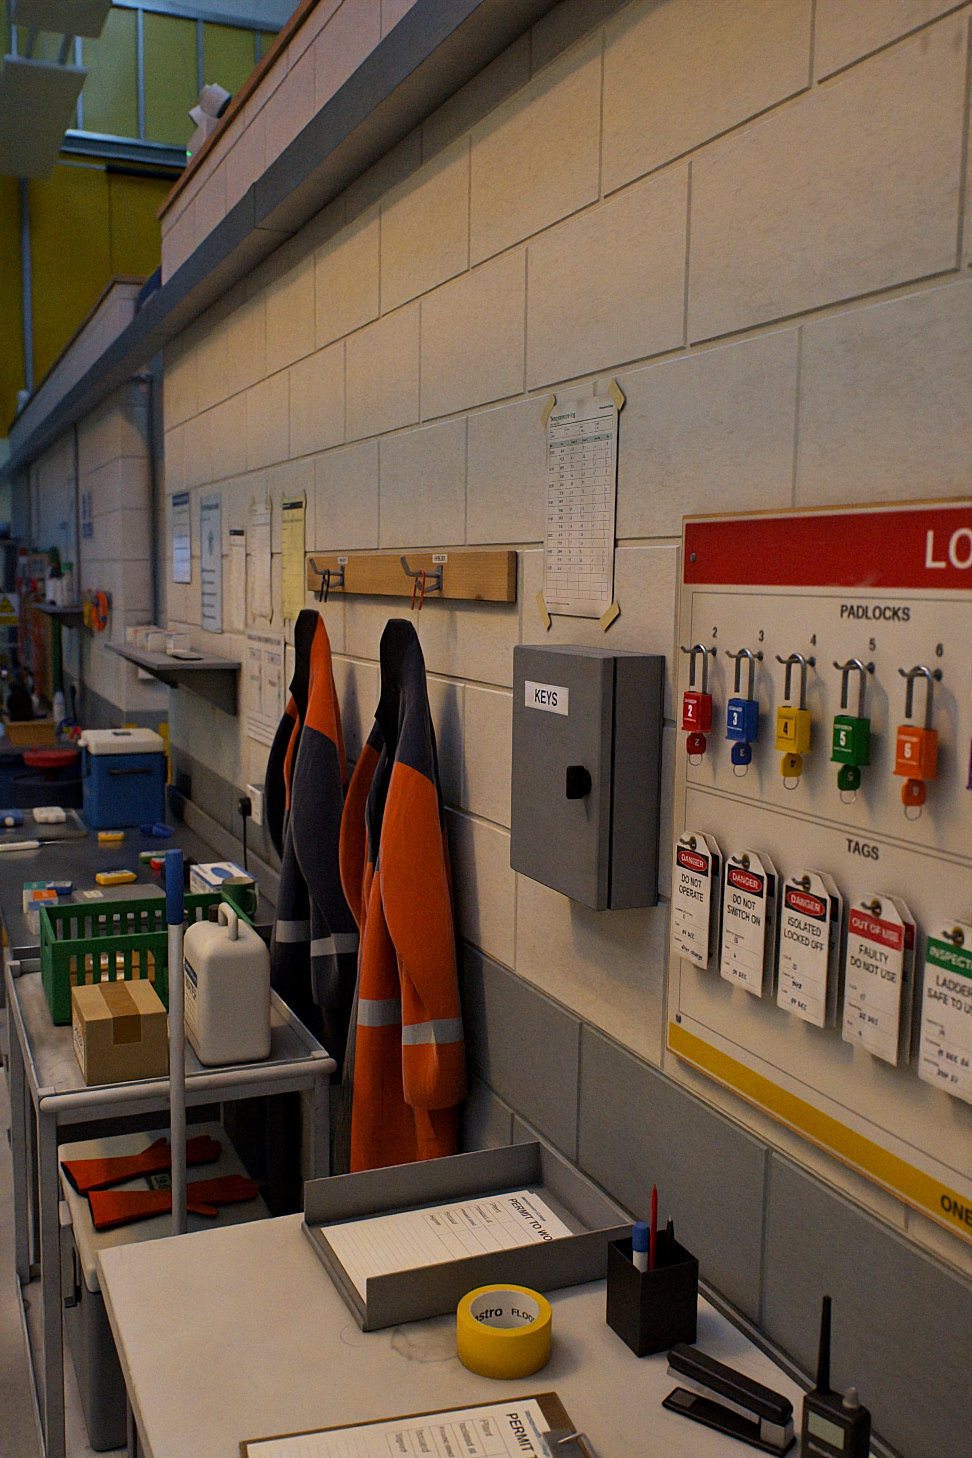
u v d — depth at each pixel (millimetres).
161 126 13244
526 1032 2051
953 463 1172
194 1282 1588
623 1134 1776
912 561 1203
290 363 3169
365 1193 1749
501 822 2111
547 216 1888
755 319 1435
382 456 2580
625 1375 1414
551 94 1864
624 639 1725
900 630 1220
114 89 13031
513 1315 1488
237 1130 3316
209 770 4230
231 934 2358
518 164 1970
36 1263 2981
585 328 1793
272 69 3227
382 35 2496
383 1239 1684
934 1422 1237
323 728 2707
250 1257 1648
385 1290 1490
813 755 1346
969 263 1145
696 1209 1612
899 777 1229
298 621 2787
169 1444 1293
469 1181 1809
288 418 3202
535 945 2009
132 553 5828
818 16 1326
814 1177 1398
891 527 1227
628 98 1668
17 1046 2882
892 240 1233
